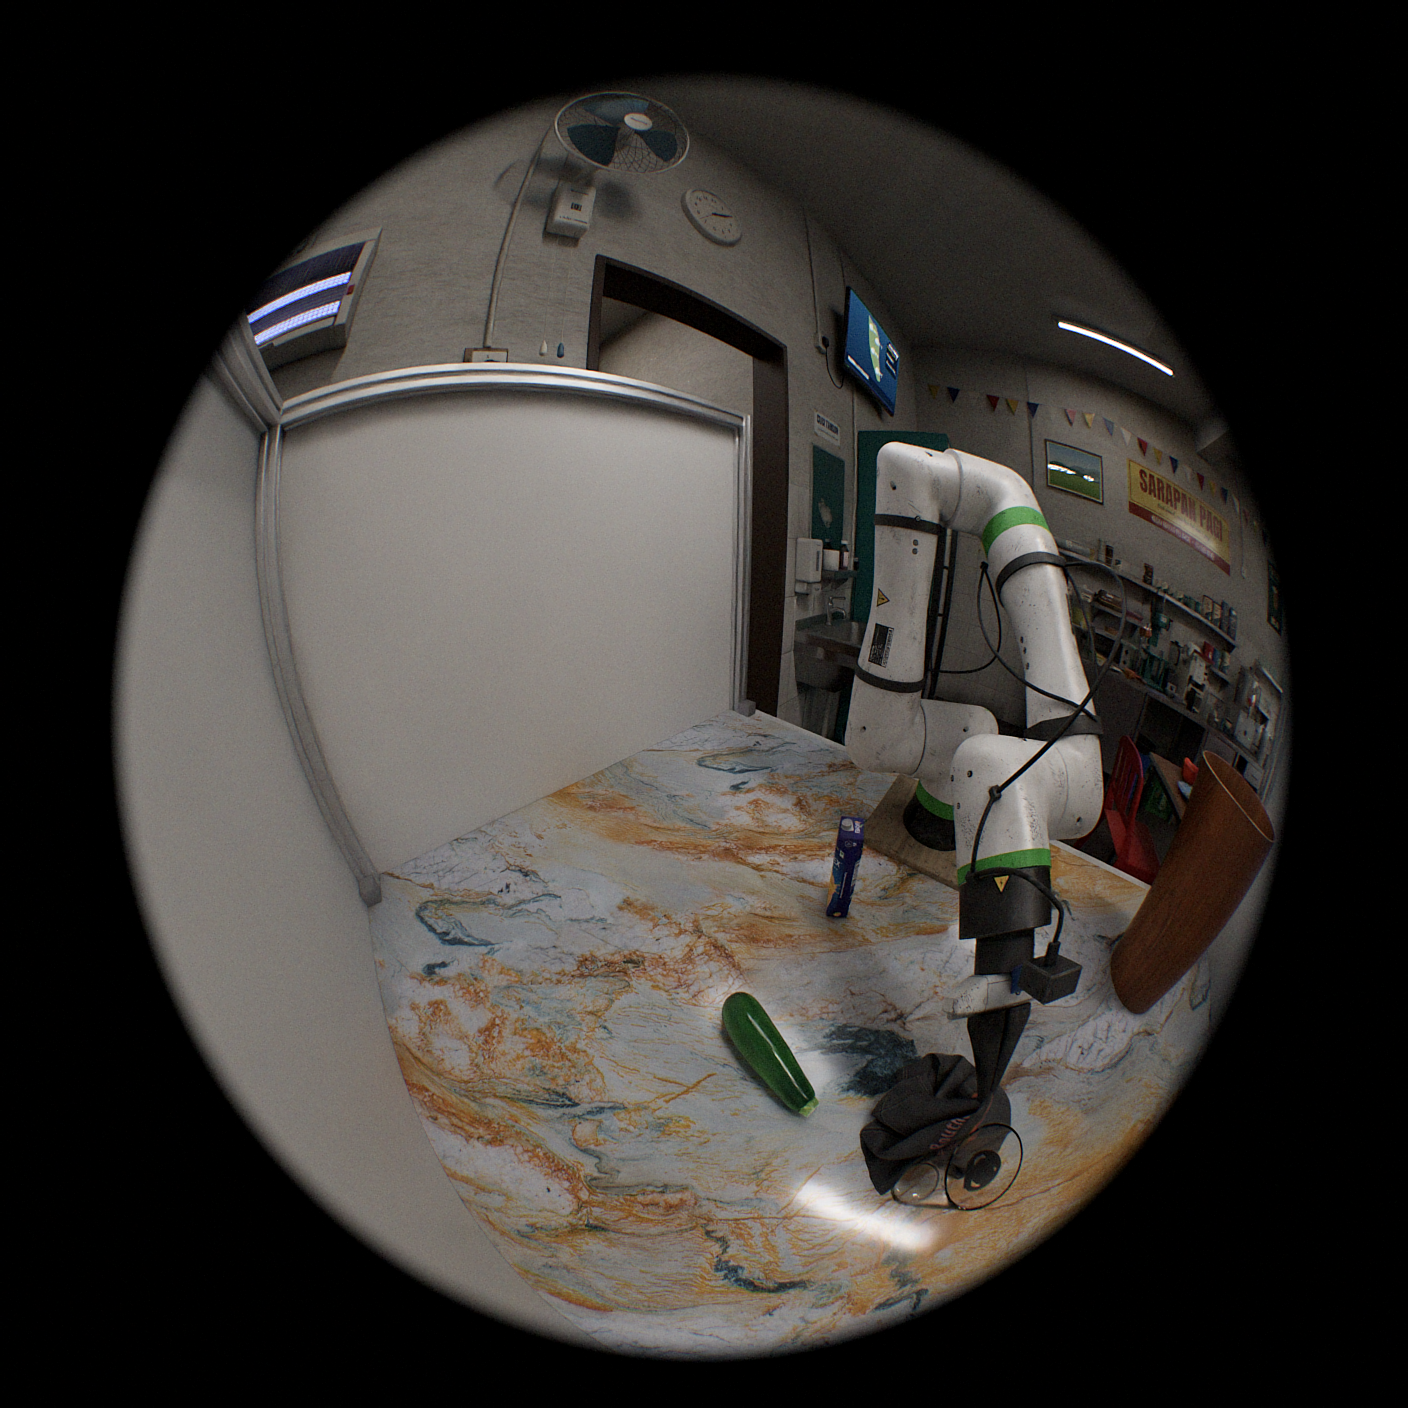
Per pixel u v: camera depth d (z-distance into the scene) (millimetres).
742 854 660
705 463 838
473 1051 302
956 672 573
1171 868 184
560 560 668
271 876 174
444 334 412
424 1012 326
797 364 1227
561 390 520
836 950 473
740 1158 226
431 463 424
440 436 415
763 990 427
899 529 450
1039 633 325
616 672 849
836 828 711
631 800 797
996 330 1309
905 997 384
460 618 559
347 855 437
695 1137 252
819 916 531
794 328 1136
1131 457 1021
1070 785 244
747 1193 185
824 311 1228
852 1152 212
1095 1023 201
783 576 1554
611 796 807
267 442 154
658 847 676
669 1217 158
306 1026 113
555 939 487
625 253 566
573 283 540
